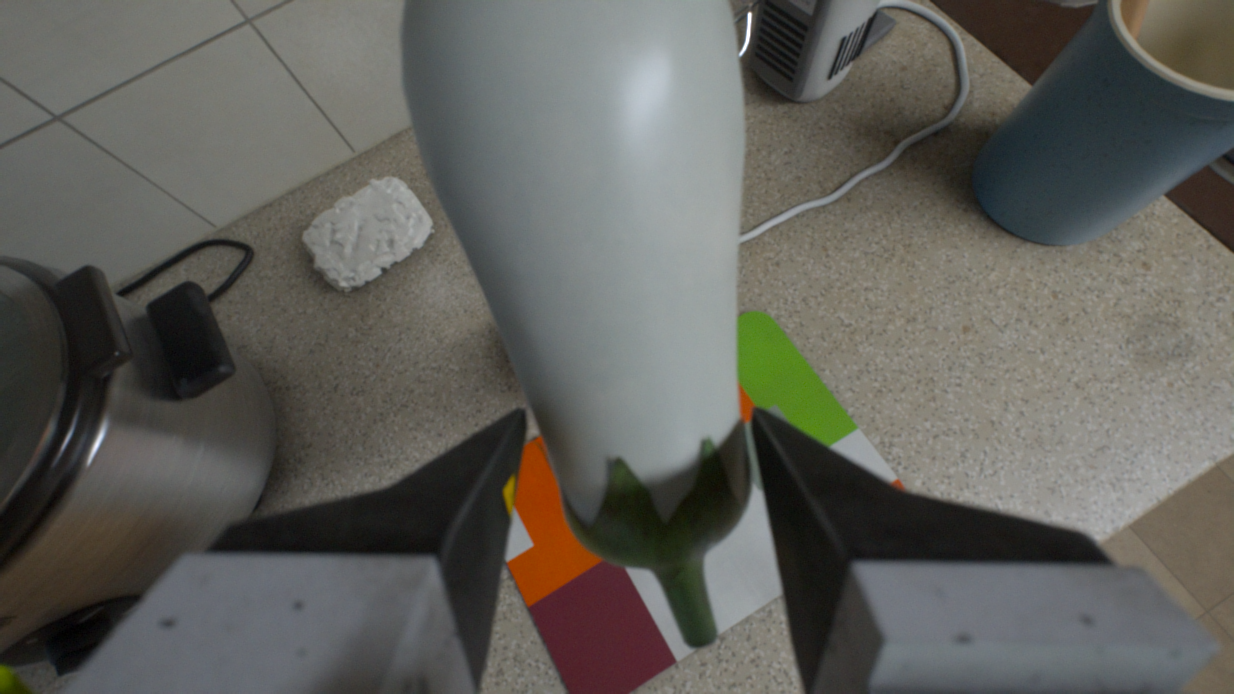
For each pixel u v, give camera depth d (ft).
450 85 0.312
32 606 0.950
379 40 1.457
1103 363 1.262
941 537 0.254
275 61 1.367
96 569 1.004
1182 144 1.010
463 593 0.283
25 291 0.960
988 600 0.216
